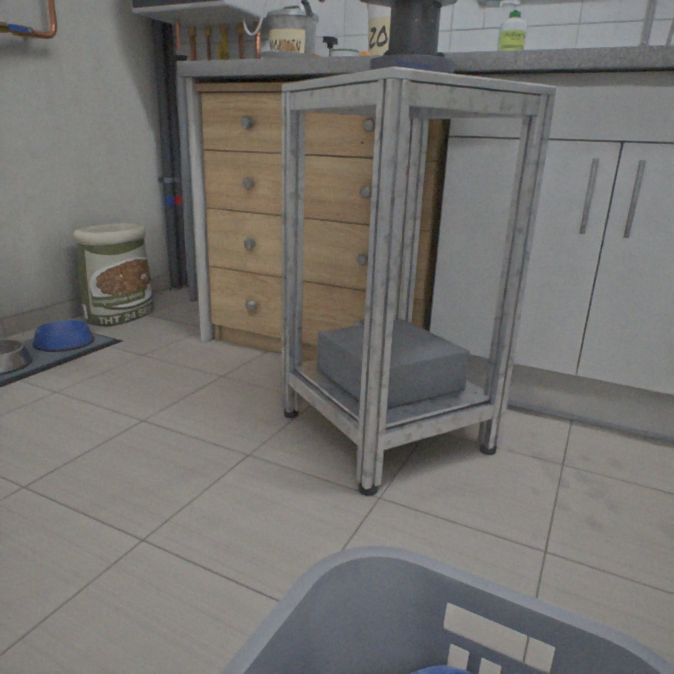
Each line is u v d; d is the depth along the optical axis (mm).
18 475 1176
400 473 1234
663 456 1345
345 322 1704
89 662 767
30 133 1901
